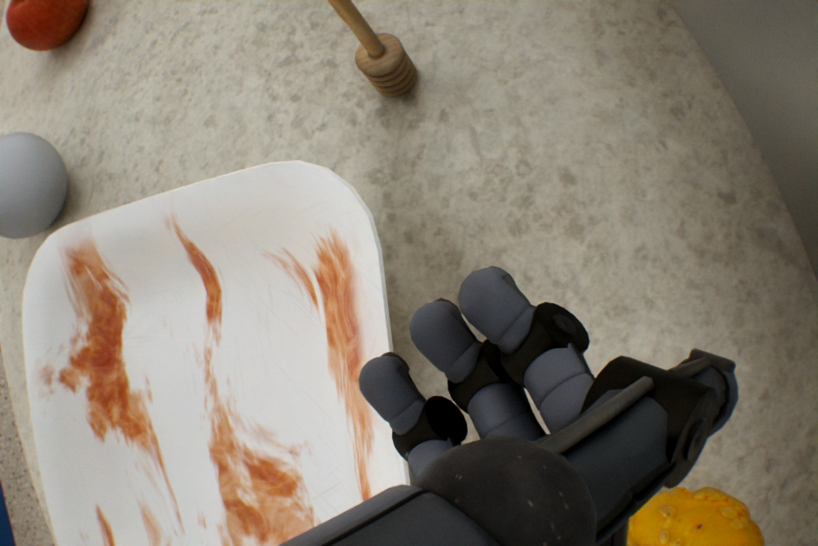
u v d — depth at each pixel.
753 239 0.194
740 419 0.189
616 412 0.057
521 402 0.104
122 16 0.288
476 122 0.226
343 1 0.168
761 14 0.129
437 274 0.224
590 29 0.217
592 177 0.212
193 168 0.258
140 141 0.270
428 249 0.226
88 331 0.248
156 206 0.212
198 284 0.239
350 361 0.200
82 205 0.277
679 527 0.142
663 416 0.059
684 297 0.200
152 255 0.229
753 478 0.184
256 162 0.249
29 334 0.229
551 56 0.220
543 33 0.222
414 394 0.114
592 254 0.210
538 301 0.213
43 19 0.260
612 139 0.212
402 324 0.225
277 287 0.232
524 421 0.101
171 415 0.240
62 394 0.233
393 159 0.233
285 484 0.223
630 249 0.206
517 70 0.223
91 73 0.289
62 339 0.239
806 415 0.181
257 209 0.208
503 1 0.228
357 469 0.203
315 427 0.222
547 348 0.094
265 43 0.255
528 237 0.216
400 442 0.115
